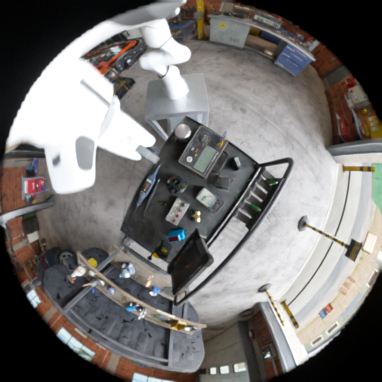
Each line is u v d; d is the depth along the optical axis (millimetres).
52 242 1864
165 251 574
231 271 1634
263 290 1636
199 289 356
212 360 1139
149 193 642
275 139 1356
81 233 1667
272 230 1525
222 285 1678
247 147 1392
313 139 1300
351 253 412
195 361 379
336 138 1115
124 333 461
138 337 502
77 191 1550
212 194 590
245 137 1375
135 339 458
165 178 628
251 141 1379
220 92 1291
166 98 642
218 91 1289
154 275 1257
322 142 1287
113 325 479
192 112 672
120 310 727
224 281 1663
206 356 1467
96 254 1253
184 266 446
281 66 997
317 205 1449
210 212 645
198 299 1746
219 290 1697
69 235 1712
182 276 417
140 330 611
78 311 326
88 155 71
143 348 383
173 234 607
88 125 61
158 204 648
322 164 1348
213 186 626
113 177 1494
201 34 885
